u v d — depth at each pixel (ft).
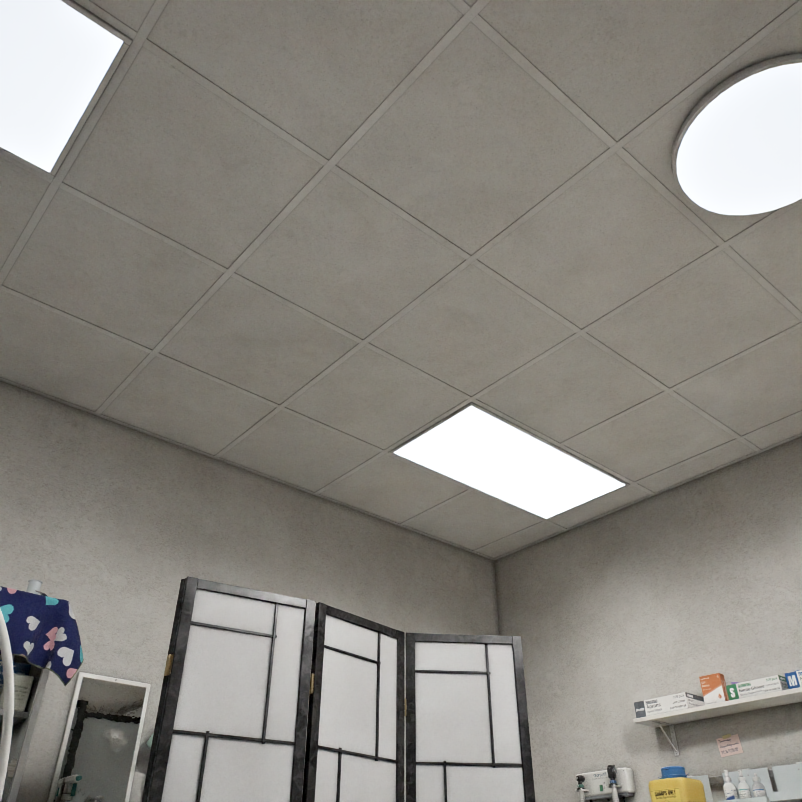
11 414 10.148
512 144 7.094
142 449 11.240
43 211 7.763
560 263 8.403
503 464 12.157
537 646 13.843
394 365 9.982
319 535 12.773
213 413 10.950
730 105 6.497
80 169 7.335
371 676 8.073
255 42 6.260
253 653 7.241
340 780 7.191
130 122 6.897
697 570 11.949
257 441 11.606
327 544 12.803
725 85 6.479
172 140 7.058
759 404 10.753
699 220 7.864
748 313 9.109
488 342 9.575
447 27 6.153
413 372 10.112
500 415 10.973
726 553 11.680
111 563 10.164
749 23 6.125
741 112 6.499
